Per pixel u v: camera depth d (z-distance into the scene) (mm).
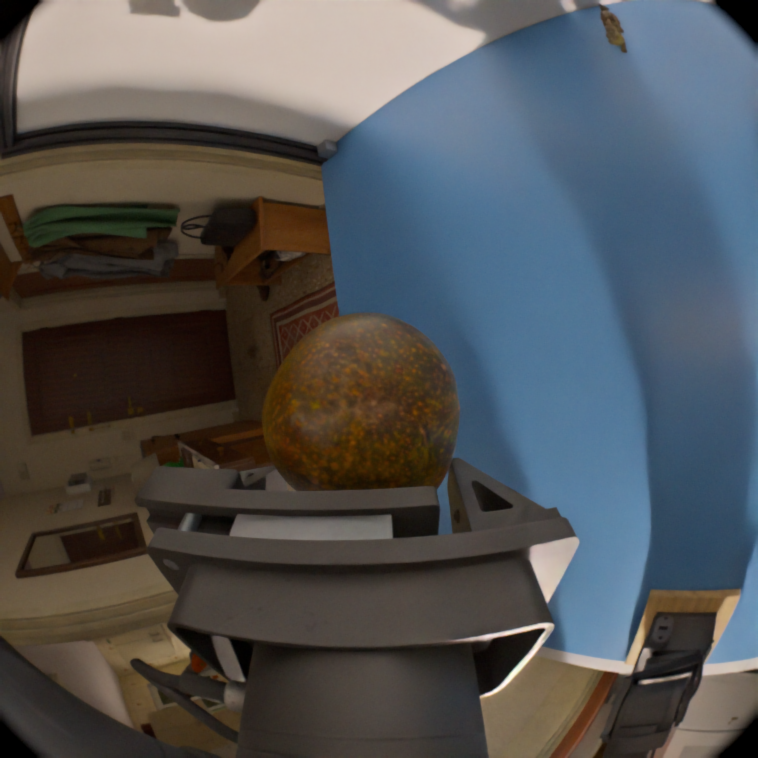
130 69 230
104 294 2236
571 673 425
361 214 563
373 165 524
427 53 350
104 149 759
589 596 341
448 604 60
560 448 372
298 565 67
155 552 68
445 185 434
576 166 299
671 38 117
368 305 581
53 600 614
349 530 79
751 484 188
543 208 343
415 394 100
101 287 2205
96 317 2235
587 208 304
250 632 54
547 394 379
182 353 2800
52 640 484
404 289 519
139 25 158
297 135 539
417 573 68
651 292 271
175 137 406
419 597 62
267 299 2426
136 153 857
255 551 70
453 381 114
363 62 365
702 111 151
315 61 348
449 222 441
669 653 182
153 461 1610
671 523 266
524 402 403
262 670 53
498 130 355
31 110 168
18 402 1704
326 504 84
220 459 1358
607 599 321
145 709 1812
